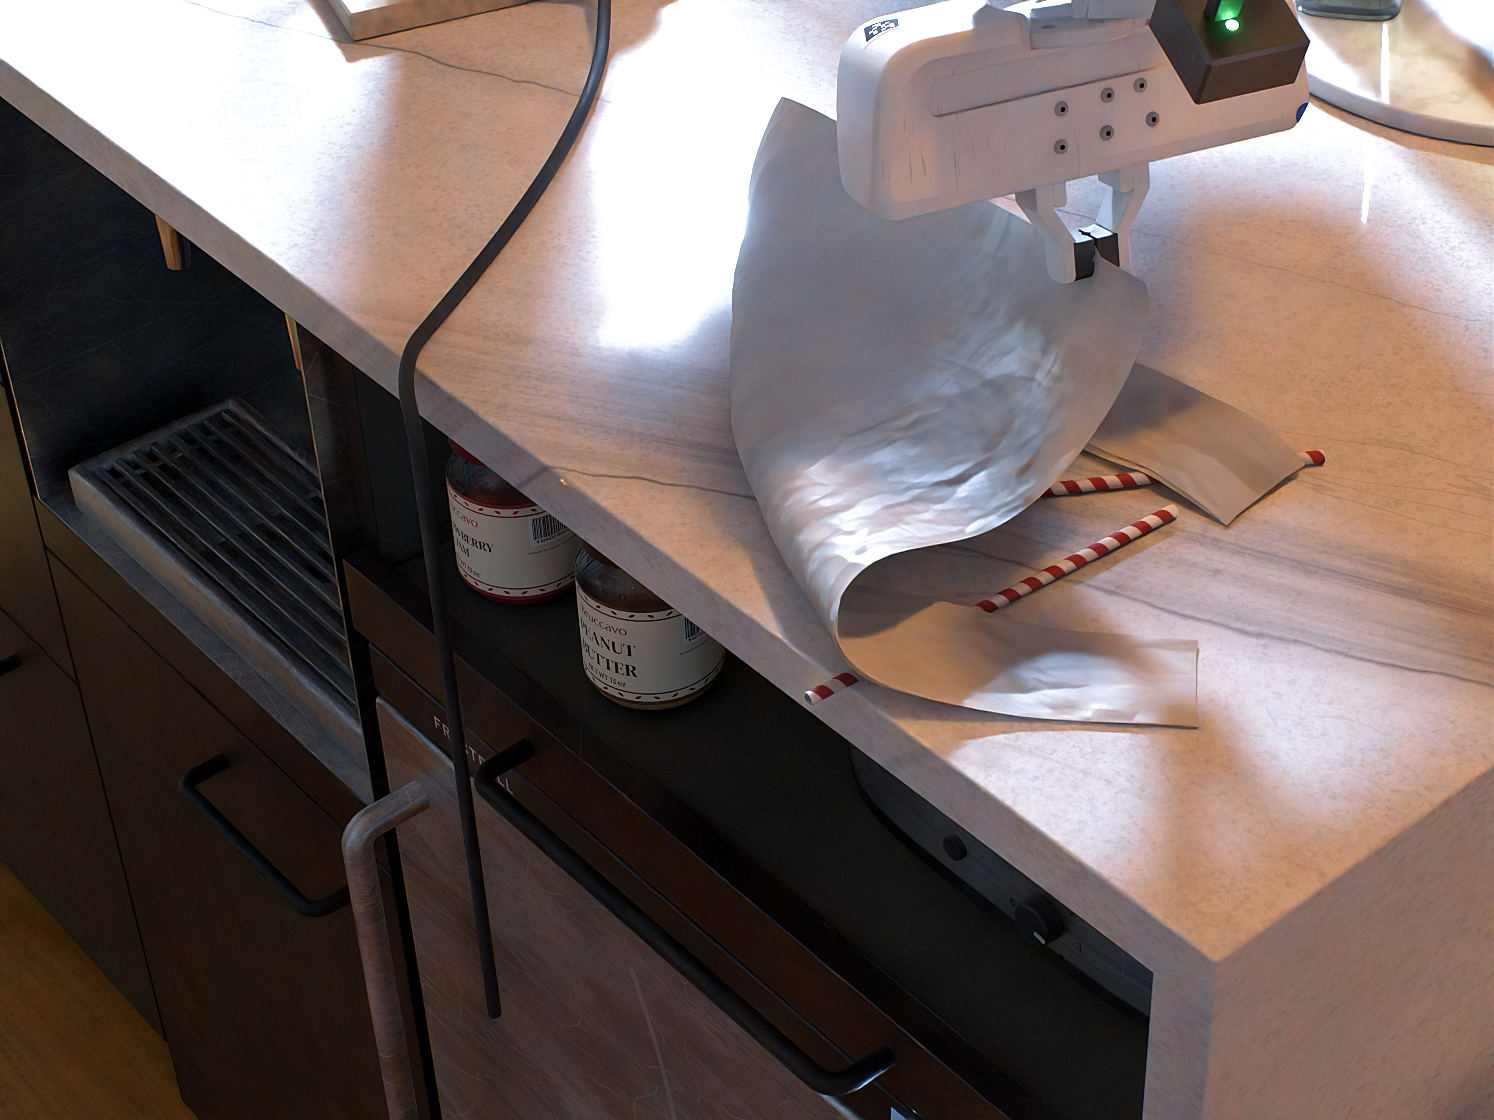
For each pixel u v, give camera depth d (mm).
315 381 1495
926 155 1123
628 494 1237
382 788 1681
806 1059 1284
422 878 1671
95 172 1848
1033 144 1138
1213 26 1007
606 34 1547
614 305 1355
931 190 1129
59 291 1874
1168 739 1100
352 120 1505
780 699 1467
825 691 1123
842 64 1135
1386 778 1078
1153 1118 1088
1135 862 1048
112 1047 2430
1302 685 1122
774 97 1507
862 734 1138
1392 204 1400
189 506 1883
